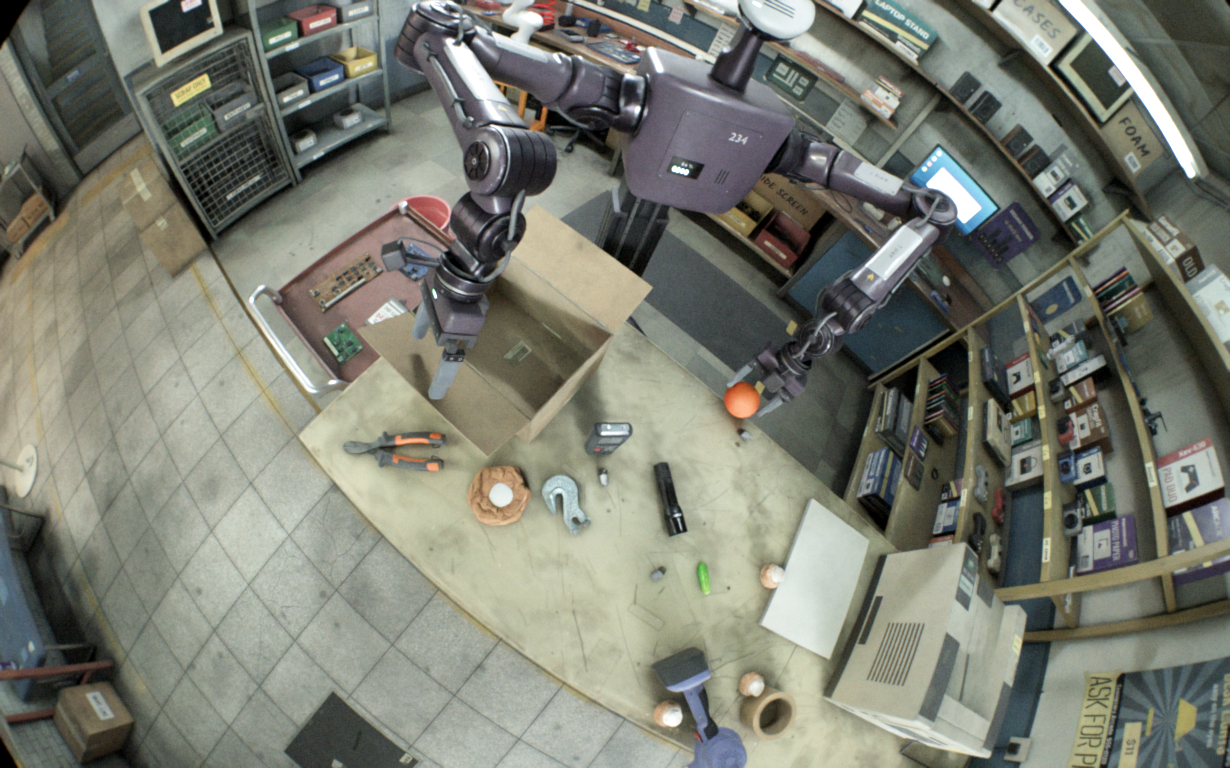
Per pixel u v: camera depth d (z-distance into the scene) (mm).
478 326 423
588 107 538
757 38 456
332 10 1109
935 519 1448
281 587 1050
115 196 1207
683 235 2403
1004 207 1547
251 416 1248
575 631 571
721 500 739
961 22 1009
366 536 1253
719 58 516
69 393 787
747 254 2519
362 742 904
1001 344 1754
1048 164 1111
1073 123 930
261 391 1302
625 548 652
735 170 673
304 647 990
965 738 399
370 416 610
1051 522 675
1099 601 557
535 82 467
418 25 305
